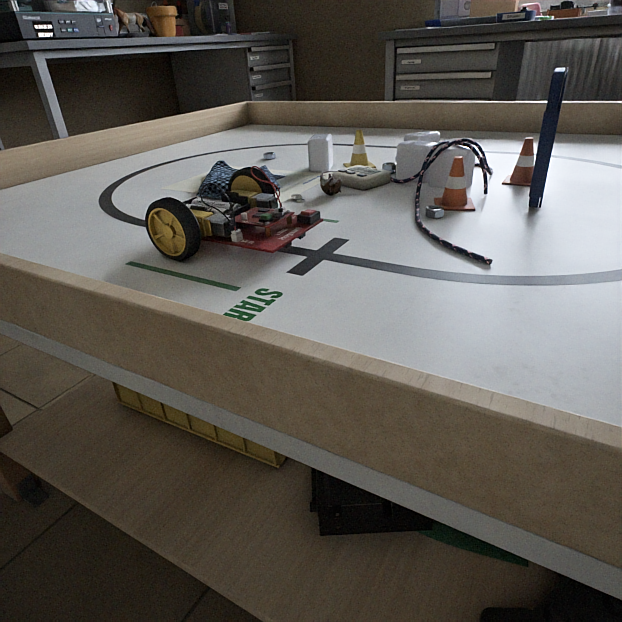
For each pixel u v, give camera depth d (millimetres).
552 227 506
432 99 1973
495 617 492
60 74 2397
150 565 759
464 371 298
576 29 1625
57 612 702
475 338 329
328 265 452
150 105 2908
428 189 659
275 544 609
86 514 851
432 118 1072
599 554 185
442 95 1951
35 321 359
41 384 1203
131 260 492
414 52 1906
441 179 658
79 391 915
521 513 196
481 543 593
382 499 618
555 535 192
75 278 314
